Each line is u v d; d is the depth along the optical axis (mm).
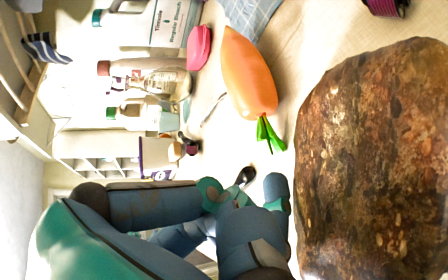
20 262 480
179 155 458
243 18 195
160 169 555
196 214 61
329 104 68
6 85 189
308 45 116
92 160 1082
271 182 111
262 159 177
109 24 298
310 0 105
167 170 574
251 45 150
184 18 344
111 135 1013
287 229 91
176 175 634
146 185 52
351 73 52
